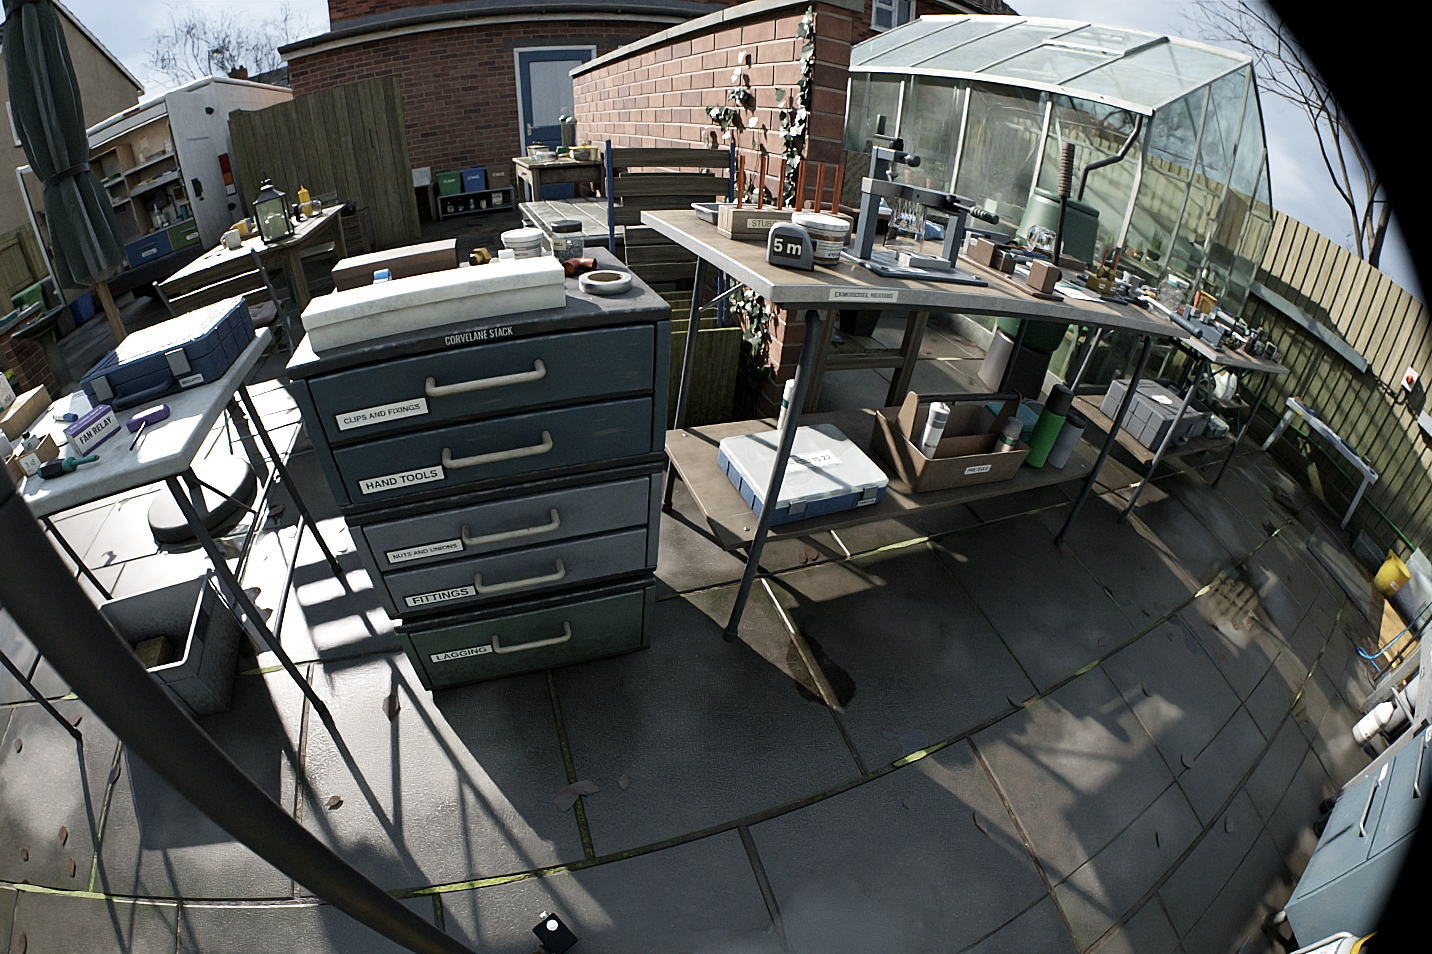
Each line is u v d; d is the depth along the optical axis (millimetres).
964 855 847
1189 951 526
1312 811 574
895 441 1227
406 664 1265
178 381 786
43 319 2377
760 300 1695
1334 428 1467
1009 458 1168
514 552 954
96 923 720
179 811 952
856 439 1374
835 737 1081
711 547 1517
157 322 4087
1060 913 709
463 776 1059
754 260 736
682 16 4544
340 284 817
